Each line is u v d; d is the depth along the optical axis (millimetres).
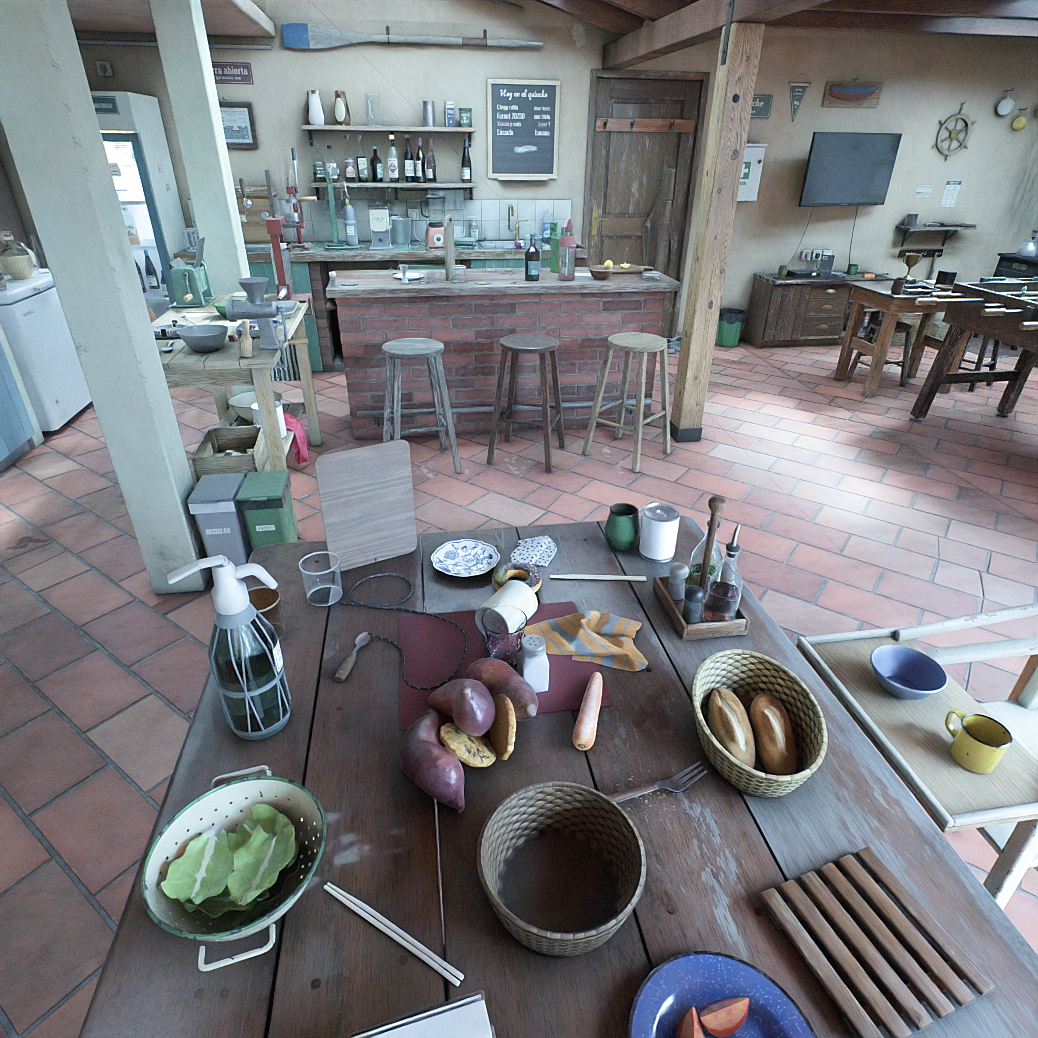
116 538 3032
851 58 5257
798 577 2810
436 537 1574
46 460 3752
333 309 5041
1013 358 5800
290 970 749
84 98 1940
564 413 4201
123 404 2265
